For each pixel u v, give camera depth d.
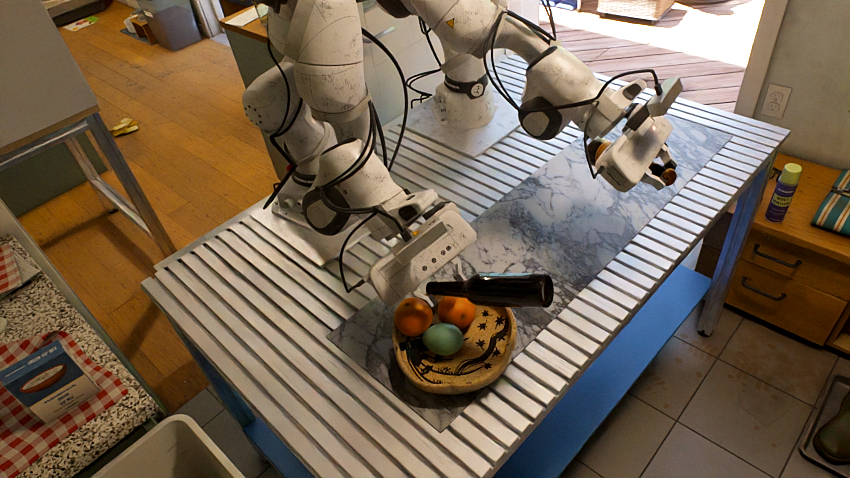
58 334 1.145
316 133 1.236
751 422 1.801
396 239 1.342
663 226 1.279
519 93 1.777
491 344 1.073
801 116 1.929
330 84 0.885
